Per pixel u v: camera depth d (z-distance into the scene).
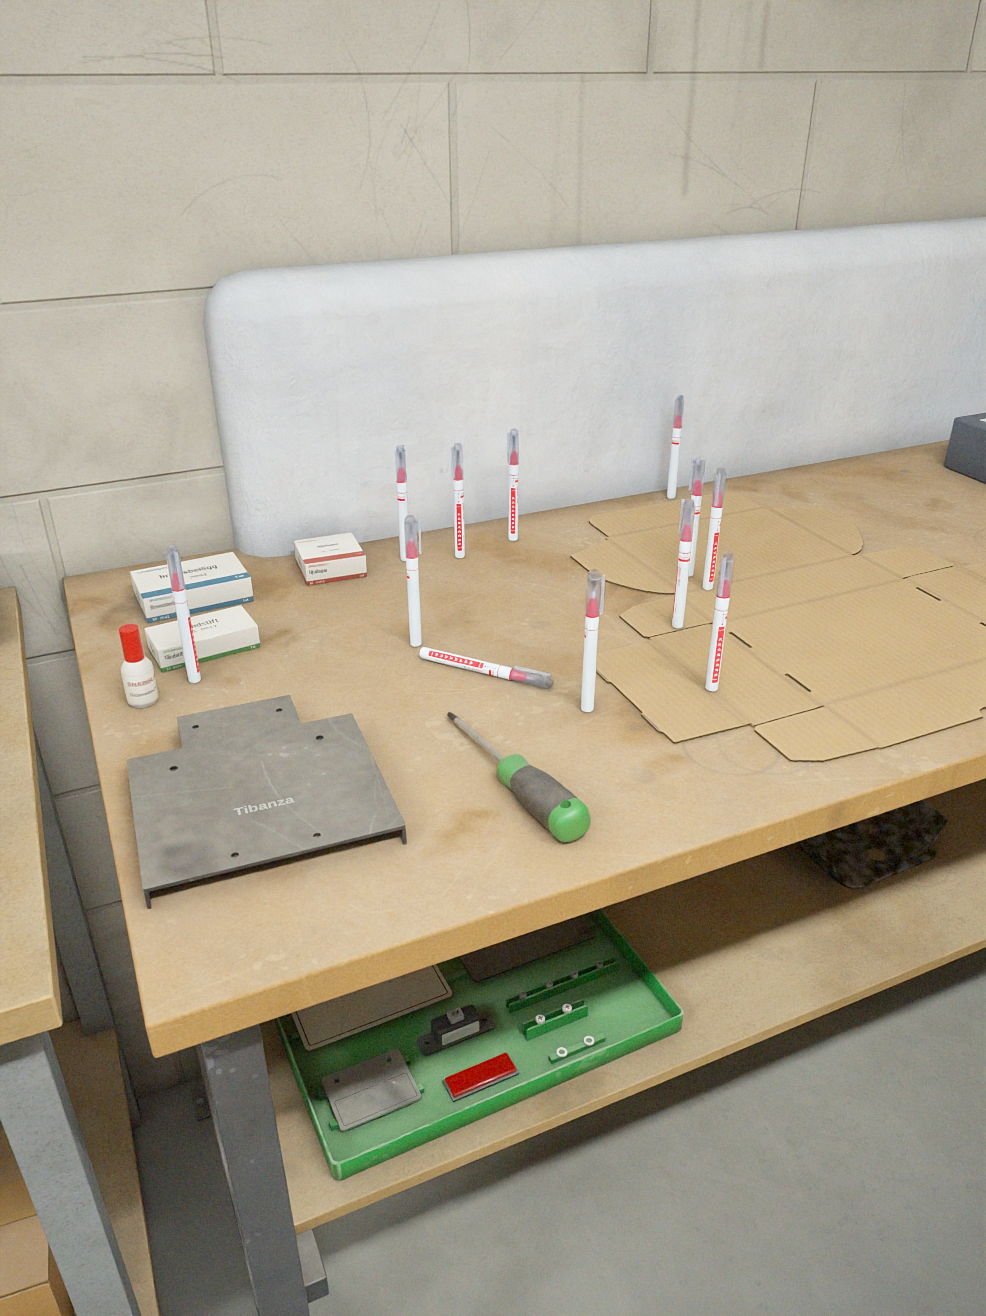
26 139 0.971
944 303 1.473
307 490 1.200
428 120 1.113
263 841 0.747
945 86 1.363
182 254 1.073
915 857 1.421
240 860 0.729
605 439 1.340
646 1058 1.138
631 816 0.801
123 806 0.812
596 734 0.899
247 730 0.871
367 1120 1.058
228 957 0.675
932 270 1.436
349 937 0.690
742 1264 1.384
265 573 1.184
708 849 0.777
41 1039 0.702
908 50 1.315
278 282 1.099
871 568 1.188
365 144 1.097
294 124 1.060
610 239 1.265
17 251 1.010
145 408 1.129
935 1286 1.358
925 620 1.077
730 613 1.091
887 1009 1.757
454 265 1.173
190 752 0.843
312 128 1.069
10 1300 1.024
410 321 1.158
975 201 1.472
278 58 1.027
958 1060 1.667
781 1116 1.578
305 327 1.112
